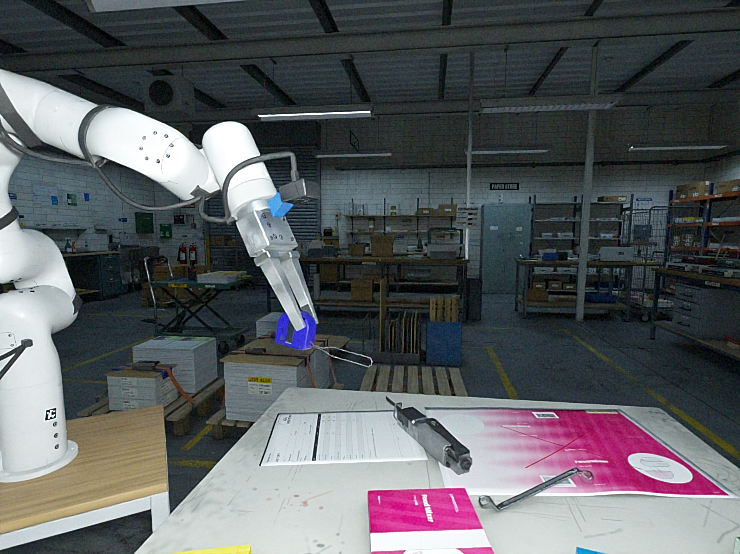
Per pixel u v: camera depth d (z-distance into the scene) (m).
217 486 0.656
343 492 0.642
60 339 4.803
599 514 0.593
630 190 8.353
